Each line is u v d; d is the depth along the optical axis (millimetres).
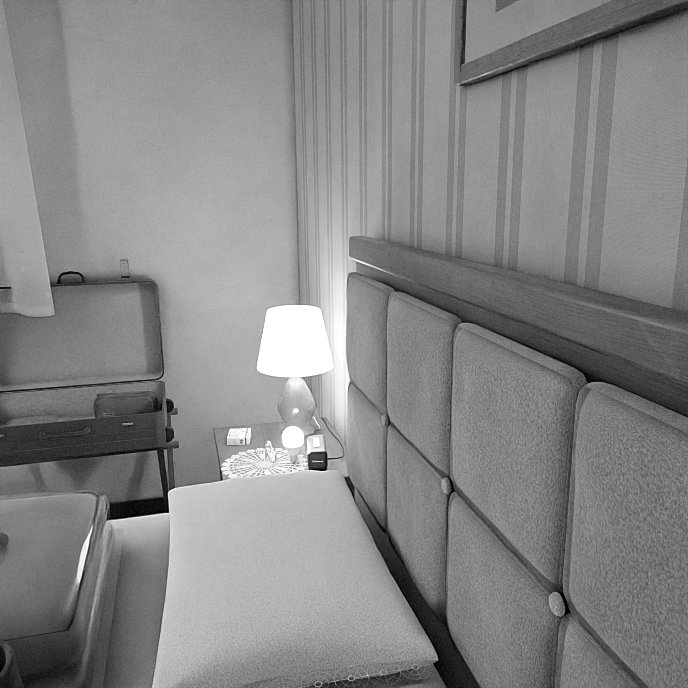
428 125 1288
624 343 660
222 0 2466
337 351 2171
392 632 1006
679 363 589
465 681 1096
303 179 2527
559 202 872
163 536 1474
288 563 1149
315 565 1141
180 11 2438
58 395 2498
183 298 2673
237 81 2543
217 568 1143
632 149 728
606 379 715
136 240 2577
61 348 2566
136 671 1060
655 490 570
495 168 1036
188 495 1440
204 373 2765
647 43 694
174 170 2556
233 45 2511
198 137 2552
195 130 2543
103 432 2183
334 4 1910
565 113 845
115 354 2623
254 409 2858
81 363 2595
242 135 2592
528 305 835
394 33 1439
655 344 617
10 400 2457
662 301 699
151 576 1321
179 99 2504
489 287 936
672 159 671
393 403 1267
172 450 2589
